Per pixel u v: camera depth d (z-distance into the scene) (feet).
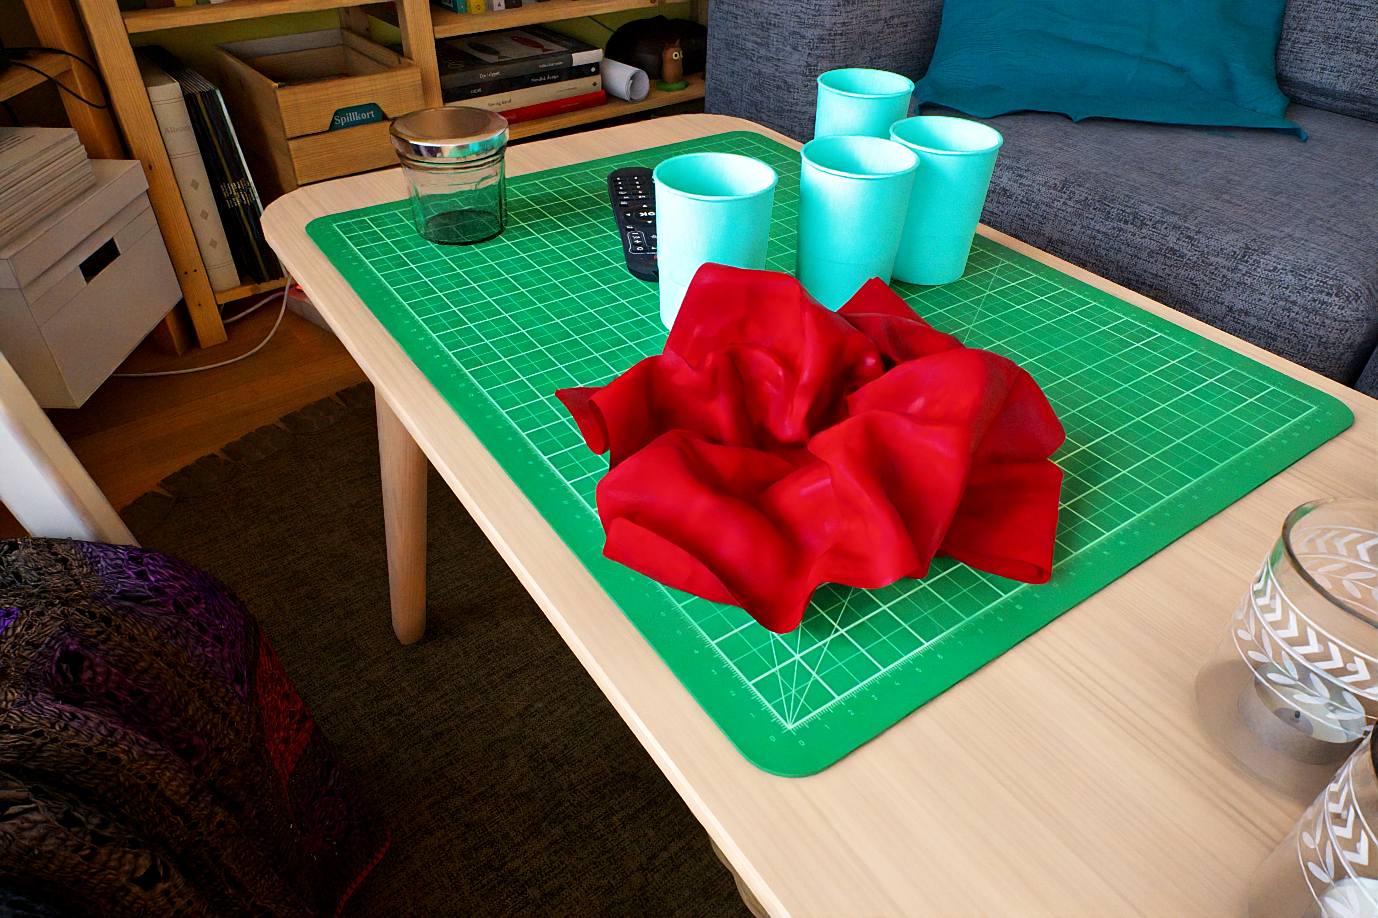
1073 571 1.378
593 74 5.744
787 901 0.977
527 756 2.959
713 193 1.917
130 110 4.182
